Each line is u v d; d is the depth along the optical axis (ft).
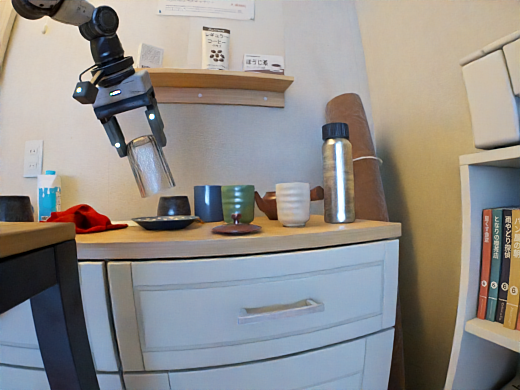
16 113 2.169
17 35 2.156
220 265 1.187
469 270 1.052
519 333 0.804
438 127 2.280
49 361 0.587
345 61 3.245
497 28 1.504
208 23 2.785
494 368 1.146
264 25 2.968
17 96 2.172
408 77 2.606
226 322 1.178
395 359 1.999
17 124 2.172
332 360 1.314
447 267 2.176
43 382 0.903
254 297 1.221
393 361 1.996
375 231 1.444
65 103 2.335
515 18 1.331
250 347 1.201
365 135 2.573
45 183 1.942
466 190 1.087
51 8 0.779
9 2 1.981
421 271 2.504
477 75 0.949
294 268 1.280
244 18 2.896
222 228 1.342
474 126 1.001
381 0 2.826
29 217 1.132
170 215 1.956
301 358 1.266
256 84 2.688
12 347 0.878
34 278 0.509
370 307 1.392
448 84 2.102
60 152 2.310
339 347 1.328
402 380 1.965
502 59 0.815
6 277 0.410
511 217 0.942
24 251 0.481
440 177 2.291
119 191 2.467
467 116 1.942
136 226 1.823
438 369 2.091
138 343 1.061
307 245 1.328
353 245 1.392
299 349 1.267
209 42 2.523
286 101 2.985
